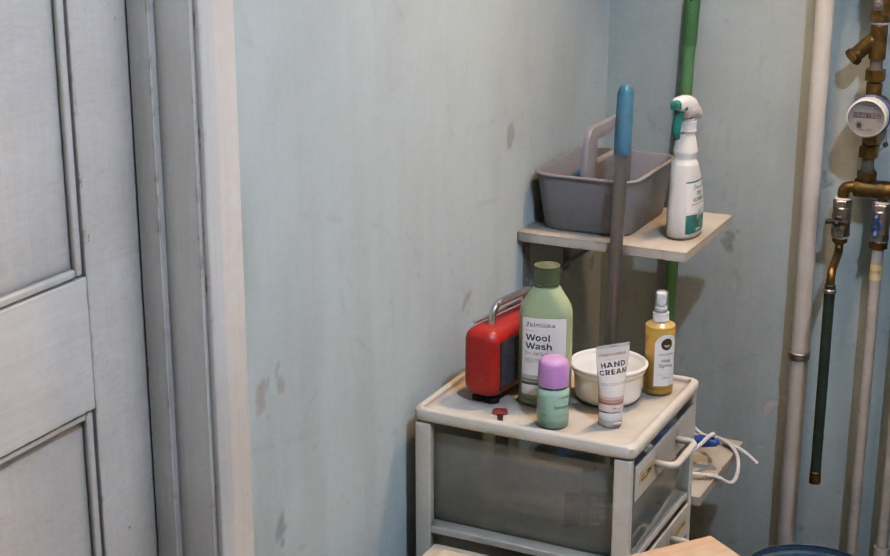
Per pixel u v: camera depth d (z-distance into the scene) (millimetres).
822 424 2737
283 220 1934
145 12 1710
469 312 2491
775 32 2762
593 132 2580
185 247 1788
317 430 2086
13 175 1614
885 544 2861
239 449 1886
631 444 2157
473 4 2351
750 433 2991
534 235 2614
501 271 2589
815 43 2667
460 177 2392
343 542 2198
